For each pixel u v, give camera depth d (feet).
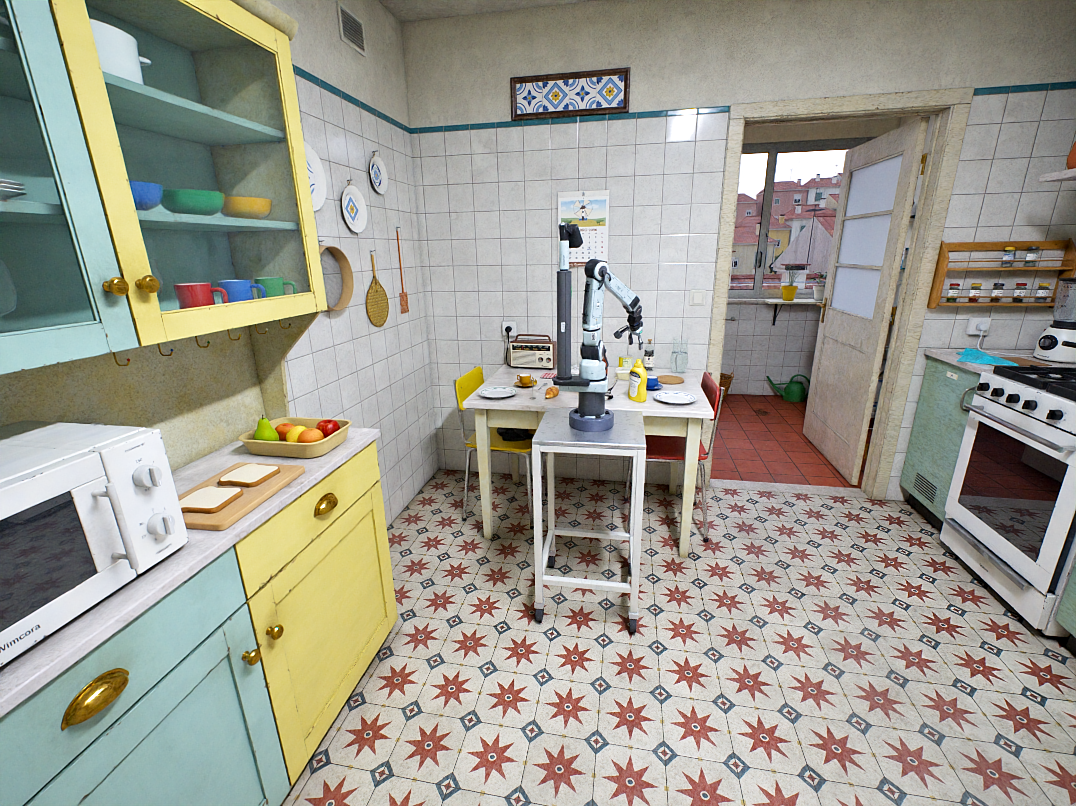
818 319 14.836
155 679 2.882
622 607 6.551
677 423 6.998
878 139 9.135
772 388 15.692
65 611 2.494
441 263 9.466
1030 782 4.337
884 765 4.502
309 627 4.349
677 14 7.589
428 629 6.233
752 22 7.441
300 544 4.144
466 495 8.583
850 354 9.994
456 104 8.574
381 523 5.533
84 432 2.907
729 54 7.614
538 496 5.782
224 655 3.384
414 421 9.498
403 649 5.926
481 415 7.485
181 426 4.430
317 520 4.364
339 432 4.818
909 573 7.117
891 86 7.351
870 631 6.064
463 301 9.607
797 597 6.675
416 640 6.060
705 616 6.363
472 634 6.138
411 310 9.182
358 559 5.123
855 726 4.872
